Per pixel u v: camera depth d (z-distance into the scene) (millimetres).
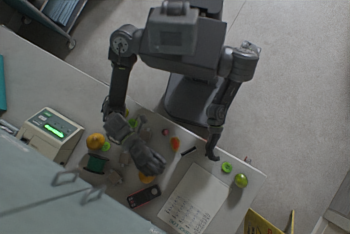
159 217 1347
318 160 2139
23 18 2421
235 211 1312
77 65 2431
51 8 2082
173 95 2057
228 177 1329
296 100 2195
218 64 981
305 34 2229
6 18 2385
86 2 2472
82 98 1447
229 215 1314
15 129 1440
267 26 2270
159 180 1365
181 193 1344
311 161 2144
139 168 884
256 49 1179
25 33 2515
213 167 1341
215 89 2025
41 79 1482
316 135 2156
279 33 2254
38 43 2492
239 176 1273
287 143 2176
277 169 2168
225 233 1309
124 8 2426
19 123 1475
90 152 1417
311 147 2153
